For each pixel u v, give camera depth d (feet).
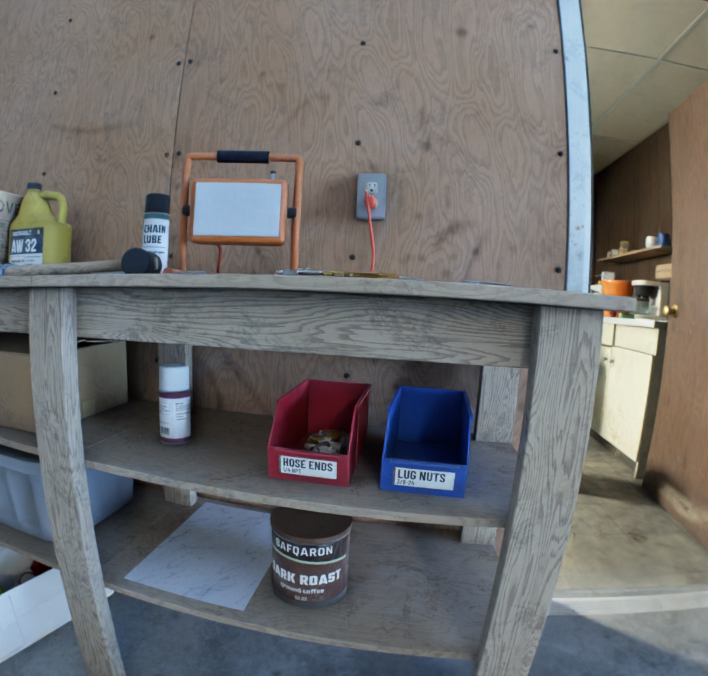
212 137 3.511
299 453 2.258
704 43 4.865
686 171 5.224
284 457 2.304
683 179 5.334
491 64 3.058
